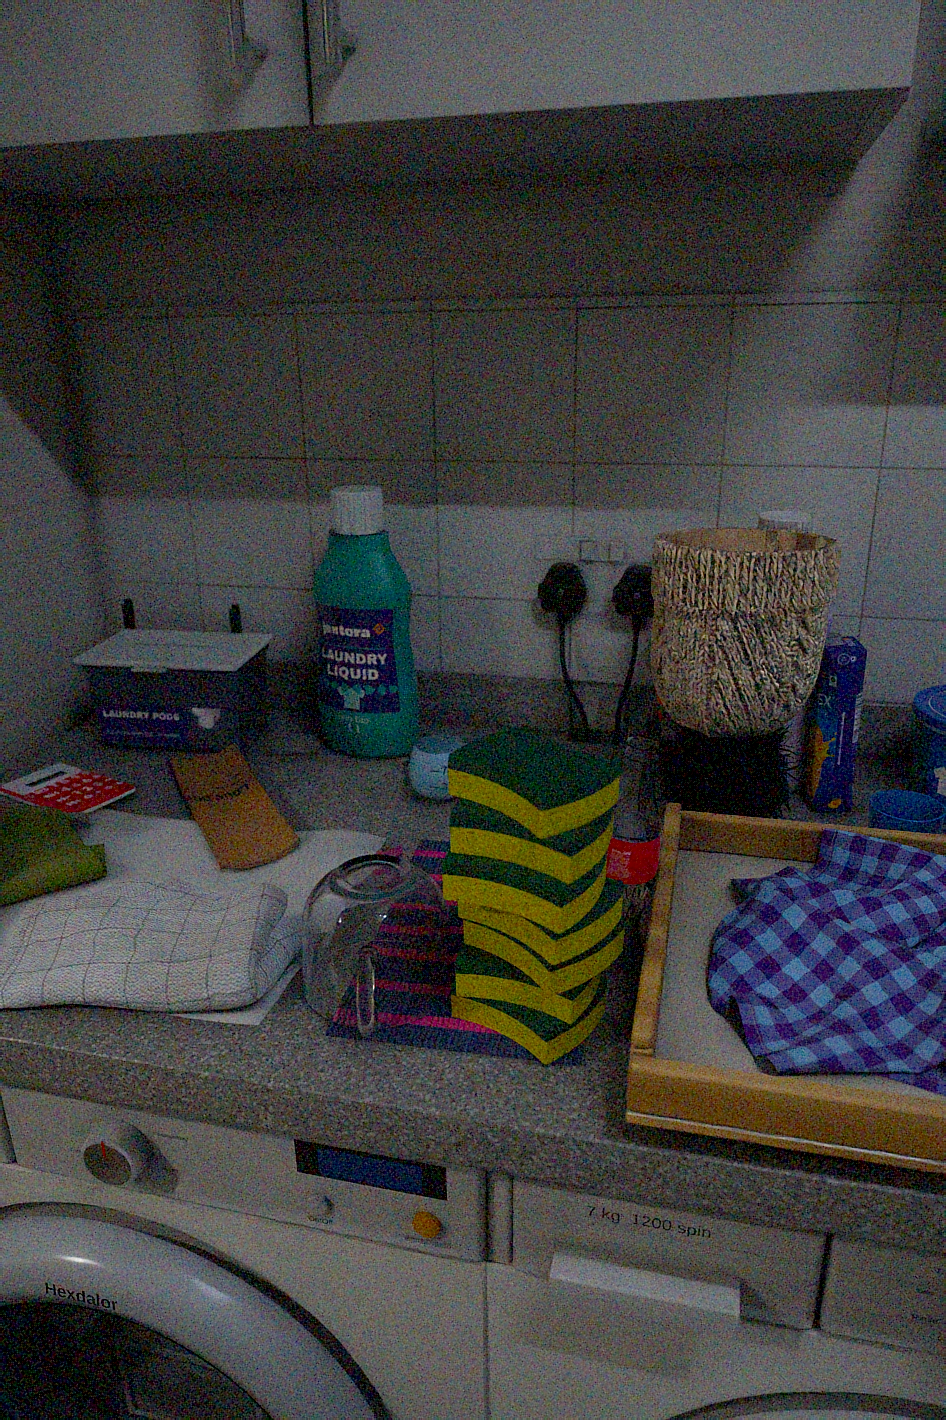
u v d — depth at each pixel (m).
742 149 0.837
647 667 1.113
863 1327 0.639
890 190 0.906
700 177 0.939
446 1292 0.726
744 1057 0.603
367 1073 0.637
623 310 0.989
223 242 1.068
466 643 1.156
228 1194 0.740
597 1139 0.583
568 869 0.578
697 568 0.792
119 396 1.152
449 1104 0.611
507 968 0.643
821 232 0.931
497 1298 0.716
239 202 1.049
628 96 0.660
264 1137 0.710
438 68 0.682
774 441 0.998
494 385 1.045
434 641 1.164
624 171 0.952
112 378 1.146
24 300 1.080
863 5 0.613
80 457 1.194
